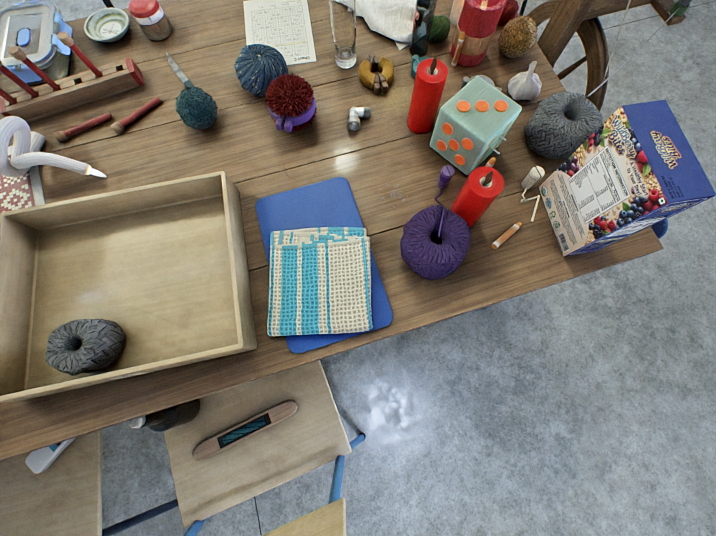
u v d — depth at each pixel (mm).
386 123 636
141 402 491
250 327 497
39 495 705
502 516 1067
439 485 1094
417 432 1142
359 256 530
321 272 524
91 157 619
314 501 1084
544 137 569
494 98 525
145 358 502
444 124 537
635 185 398
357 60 683
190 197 573
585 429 1141
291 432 738
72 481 713
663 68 1611
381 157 613
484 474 1103
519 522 1062
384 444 1132
